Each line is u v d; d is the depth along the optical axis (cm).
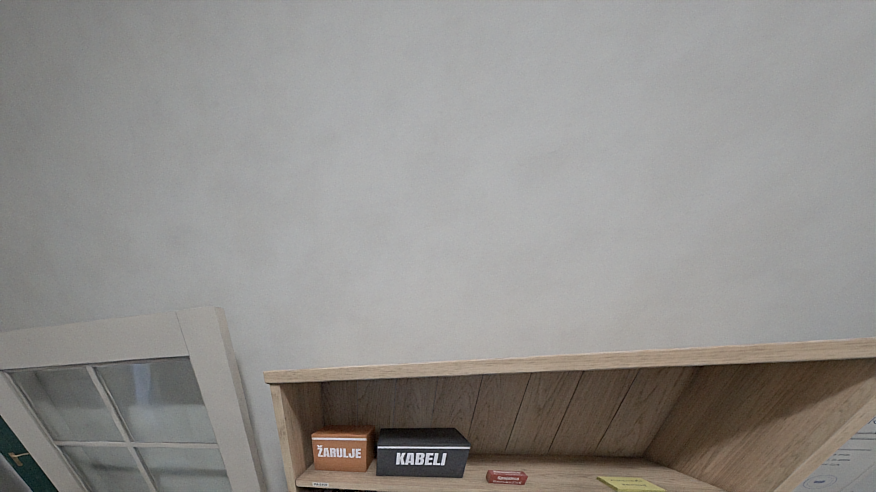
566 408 74.0
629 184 51.7
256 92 55.7
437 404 80.9
